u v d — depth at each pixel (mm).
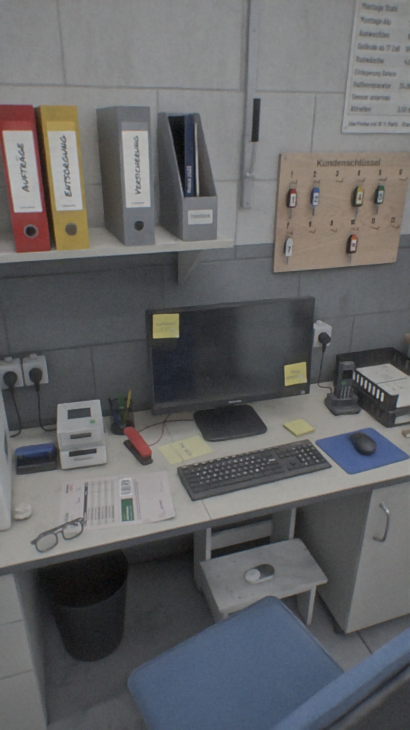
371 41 1558
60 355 1660
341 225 1773
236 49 1452
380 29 1551
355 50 1554
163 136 1399
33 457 1524
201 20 1394
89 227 1525
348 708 766
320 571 1790
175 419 1765
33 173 1160
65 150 1162
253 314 1568
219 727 1115
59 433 1453
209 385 1608
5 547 1228
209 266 1697
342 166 1684
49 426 1719
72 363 1685
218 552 2197
